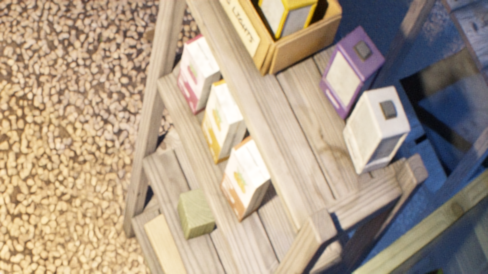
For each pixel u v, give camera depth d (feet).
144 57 7.590
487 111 6.862
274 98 3.733
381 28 8.170
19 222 6.839
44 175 7.018
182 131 4.687
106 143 7.216
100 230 6.887
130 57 7.573
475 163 5.507
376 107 3.370
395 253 3.945
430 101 6.822
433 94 6.860
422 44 8.095
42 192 6.940
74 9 7.686
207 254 5.435
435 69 6.981
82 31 7.629
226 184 4.466
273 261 4.445
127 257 6.826
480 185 3.931
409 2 8.375
